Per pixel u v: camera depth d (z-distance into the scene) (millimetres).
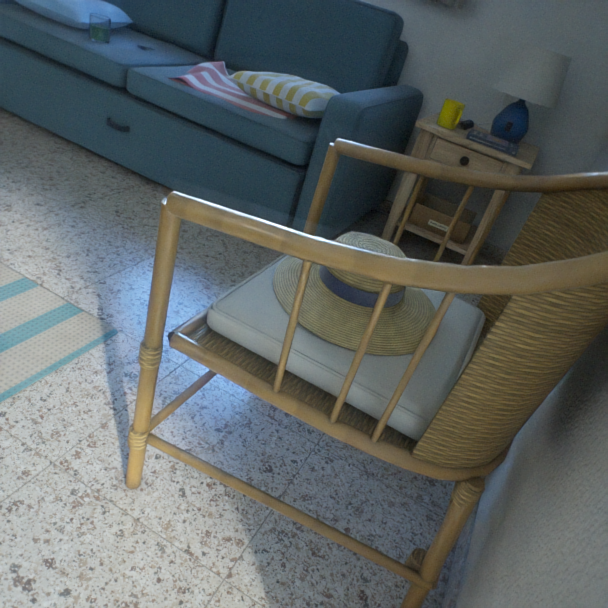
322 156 1811
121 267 1654
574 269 548
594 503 598
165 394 1257
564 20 2085
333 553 1028
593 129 2183
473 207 2510
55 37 2106
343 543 885
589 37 2072
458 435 723
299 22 2239
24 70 2243
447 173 1093
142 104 2085
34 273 1510
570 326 608
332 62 2236
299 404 792
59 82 2187
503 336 618
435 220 2196
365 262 612
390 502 1169
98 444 1090
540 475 833
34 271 1517
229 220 669
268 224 656
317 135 1827
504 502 954
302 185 2005
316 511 1097
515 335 615
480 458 767
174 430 1174
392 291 898
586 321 609
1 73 2307
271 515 1061
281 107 1926
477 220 2526
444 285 587
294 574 971
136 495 1017
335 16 2182
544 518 724
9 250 1569
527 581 673
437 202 2358
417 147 2054
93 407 1167
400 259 606
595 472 637
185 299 1603
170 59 2288
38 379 1187
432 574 853
